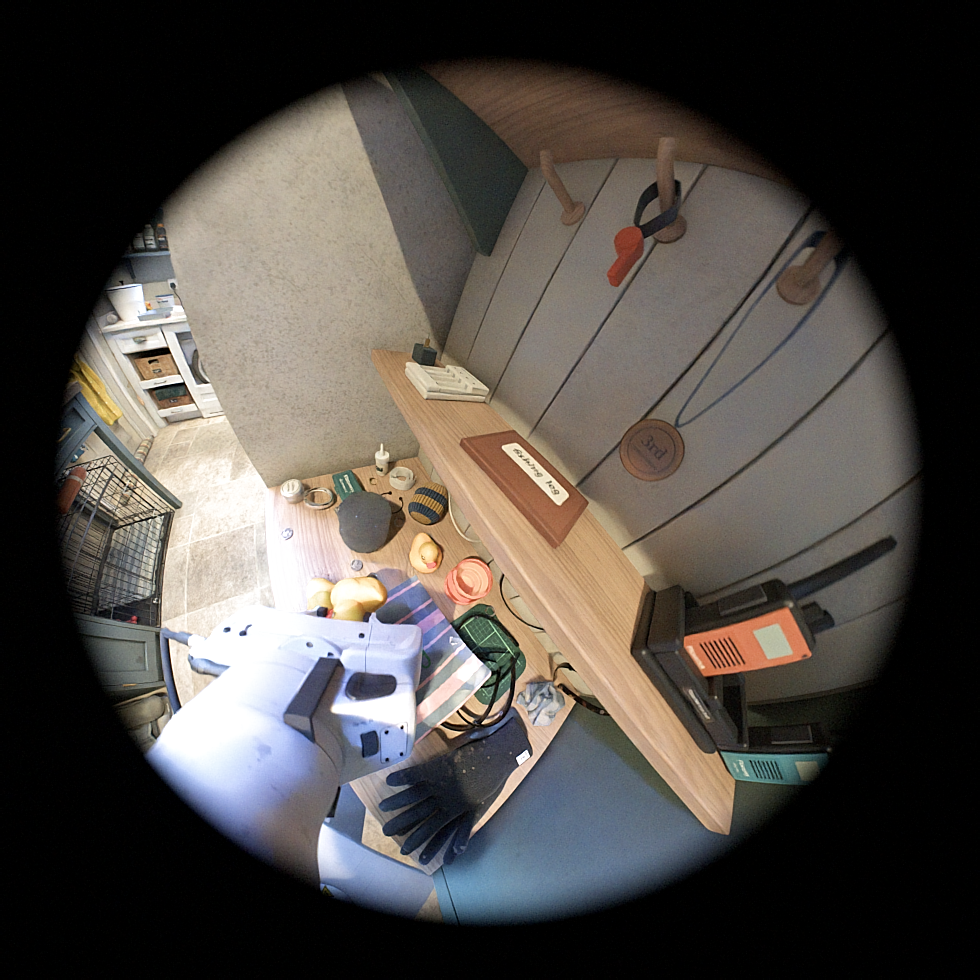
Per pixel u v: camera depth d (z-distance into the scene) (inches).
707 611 3.43
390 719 2.69
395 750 2.49
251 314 4.89
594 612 4.68
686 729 2.64
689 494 5.34
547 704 9.32
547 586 4.71
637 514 7.02
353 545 11.73
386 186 3.78
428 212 5.69
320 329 7.94
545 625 4.51
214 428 35.09
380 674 3.47
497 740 7.29
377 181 3.41
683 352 4.28
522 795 5.46
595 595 5.11
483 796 4.69
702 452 4.74
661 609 4.57
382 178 3.38
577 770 5.80
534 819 3.76
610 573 6.00
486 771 5.71
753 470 3.58
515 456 7.51
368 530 11.65
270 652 2.44
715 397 4.00
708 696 2.46
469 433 7.91
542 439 9.71
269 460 11.26
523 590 4.83
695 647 3.21
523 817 4.03
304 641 3.80
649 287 4.14
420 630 6.86
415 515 15.65
